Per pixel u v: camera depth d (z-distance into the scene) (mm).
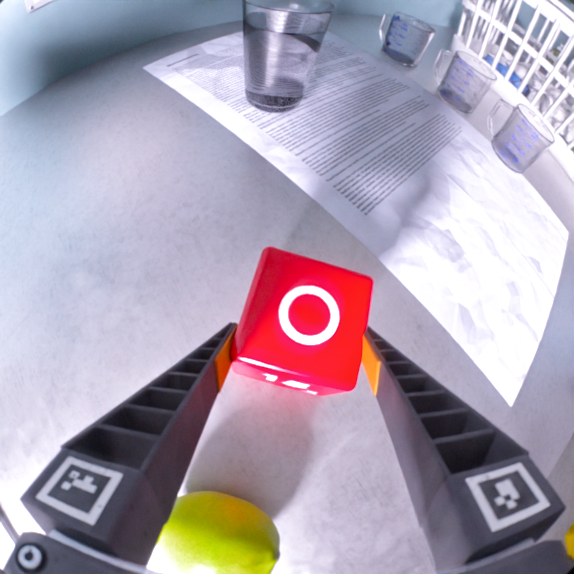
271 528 129
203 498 134
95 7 233
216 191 247
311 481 180
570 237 314
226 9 360
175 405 95
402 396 91
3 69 208
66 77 294
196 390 98
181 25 350
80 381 180
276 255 162
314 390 173
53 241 212
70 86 286
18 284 194
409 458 77
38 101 273
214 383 121
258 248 234
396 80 359
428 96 358
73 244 214
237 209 244
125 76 297
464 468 69
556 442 206
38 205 221
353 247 246
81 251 213
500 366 227
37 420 162
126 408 82
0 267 195
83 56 296
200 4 328
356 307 158
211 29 361
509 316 246
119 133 260
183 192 243
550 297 265
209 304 214
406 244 254
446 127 334
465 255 261
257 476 177
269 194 253
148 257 220
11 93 253
